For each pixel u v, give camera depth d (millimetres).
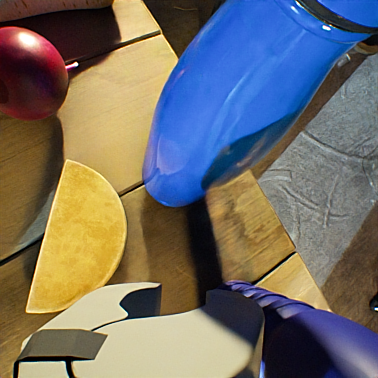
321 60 68
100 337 73
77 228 224
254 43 70
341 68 1458
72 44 280
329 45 62
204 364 64
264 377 143
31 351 60
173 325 85
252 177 306
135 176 273
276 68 72
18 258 233
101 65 284
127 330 79
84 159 263
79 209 226
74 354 62
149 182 220
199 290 269
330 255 1219
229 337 79
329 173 1299
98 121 273
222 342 76
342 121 1384
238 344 75
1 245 231
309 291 300
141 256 261
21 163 247
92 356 63
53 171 254
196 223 280
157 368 61
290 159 1253
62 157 258
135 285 140
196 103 97
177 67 106
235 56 76
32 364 58
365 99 1464
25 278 231
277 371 132
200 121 101
